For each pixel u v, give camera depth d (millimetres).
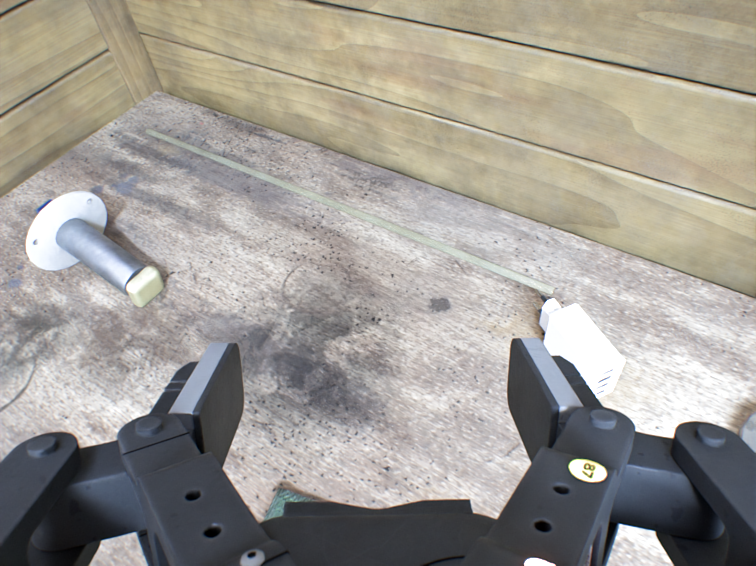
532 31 460
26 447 105
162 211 642
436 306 517
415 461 426
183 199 652
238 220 619
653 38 411
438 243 567
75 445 107
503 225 573
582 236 581
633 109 457
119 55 768
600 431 109
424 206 603
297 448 442
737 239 483
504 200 608
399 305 522
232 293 552
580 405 120
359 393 468
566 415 120
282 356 498
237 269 572
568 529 79
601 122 481
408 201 610
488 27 480
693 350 461
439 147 609
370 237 582
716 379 442
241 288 555
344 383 475
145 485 89
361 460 431
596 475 89
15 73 673
